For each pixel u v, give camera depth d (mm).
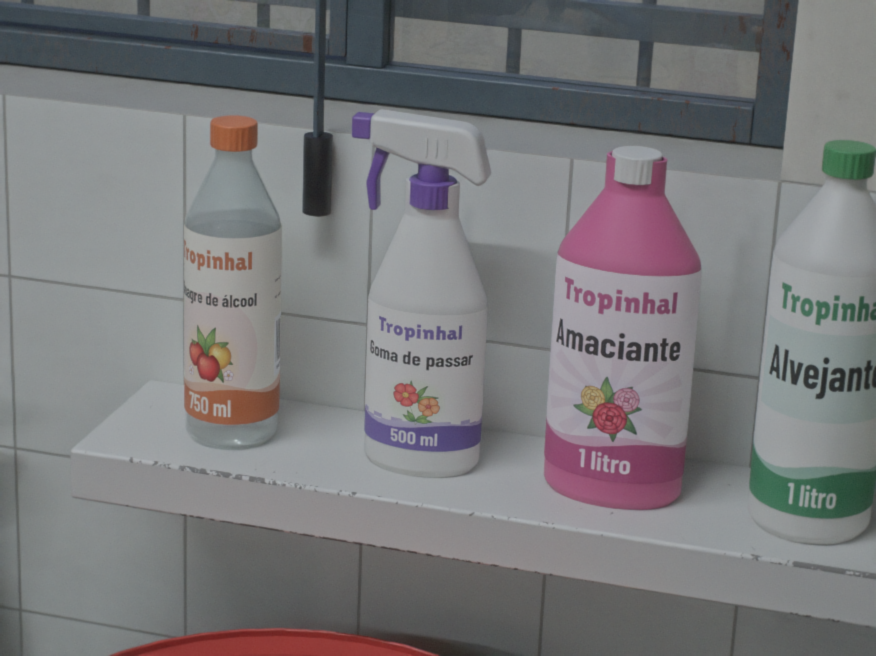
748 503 1434
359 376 1585
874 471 1402
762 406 1398
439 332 1437
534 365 1543
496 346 1546
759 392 1405
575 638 1609
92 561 1708
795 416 1372
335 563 1645
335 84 1603
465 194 1513
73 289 1628
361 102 1609
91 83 1630
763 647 1568
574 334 1412
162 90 1619
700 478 1498
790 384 1368
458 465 1477
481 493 1457
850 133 1422
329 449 1519
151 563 1693
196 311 1478
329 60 1608
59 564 1718
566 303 1411
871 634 1540
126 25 1644
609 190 1390
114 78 1649
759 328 1486
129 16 1646
